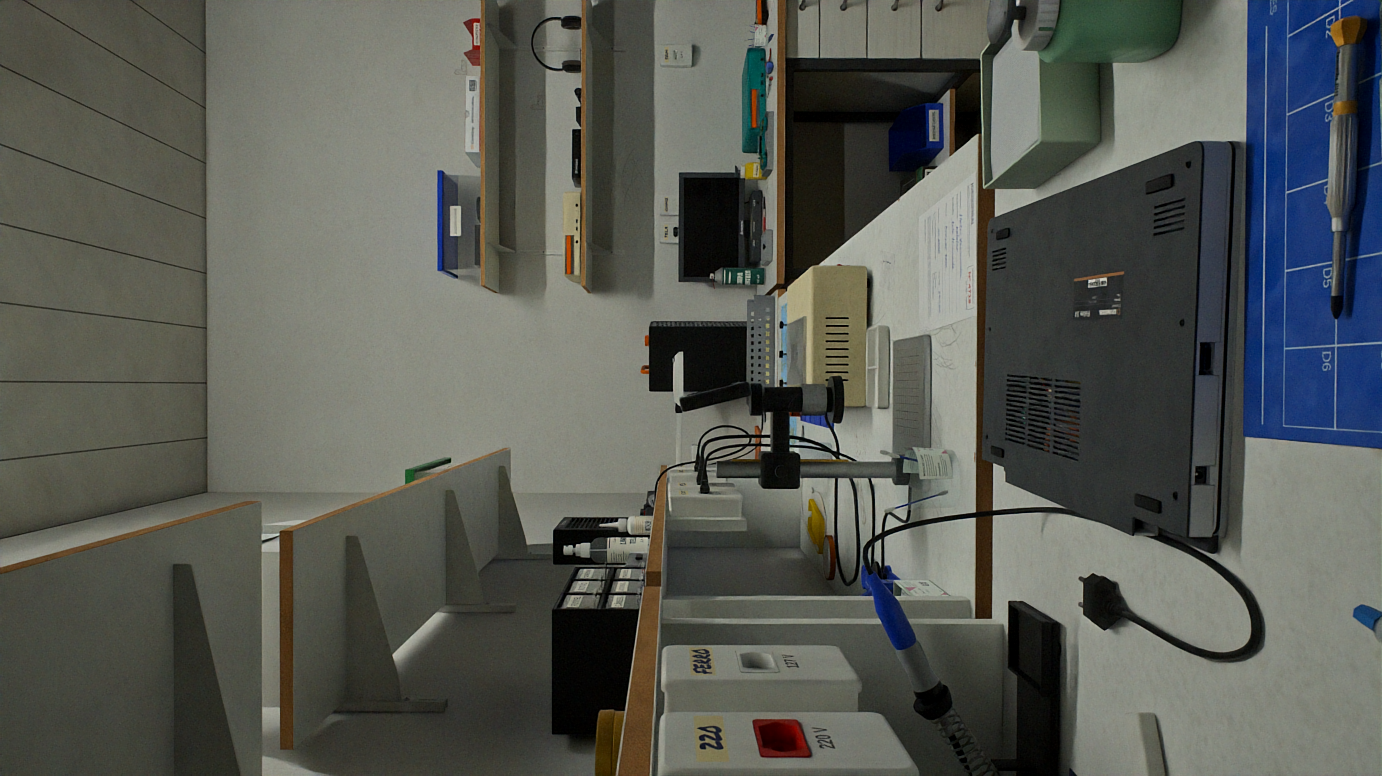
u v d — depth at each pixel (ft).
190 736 2.291
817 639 2.728
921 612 3.031
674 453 10.698
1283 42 1.477
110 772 2.032
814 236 10.674
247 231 10.643
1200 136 1.718
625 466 10.697
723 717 1.498
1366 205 1.299
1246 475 1.578
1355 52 1.296
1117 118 2.039
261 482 10.680
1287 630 1.472
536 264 10.663
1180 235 1.651
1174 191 1.671
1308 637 1.424
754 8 10.638
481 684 3.822
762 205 10.049
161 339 9.709
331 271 10.654
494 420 10.684
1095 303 1.981
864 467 3.708
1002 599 2.740
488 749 3.138
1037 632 2.406
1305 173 1.425
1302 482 1.438
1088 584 2.074
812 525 6.335
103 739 2.007
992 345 2.618
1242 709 1.588
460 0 10.621
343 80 10.627
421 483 4.554
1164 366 1.704
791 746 1.454
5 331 7.436
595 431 10.691
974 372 2.998
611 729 2.012
